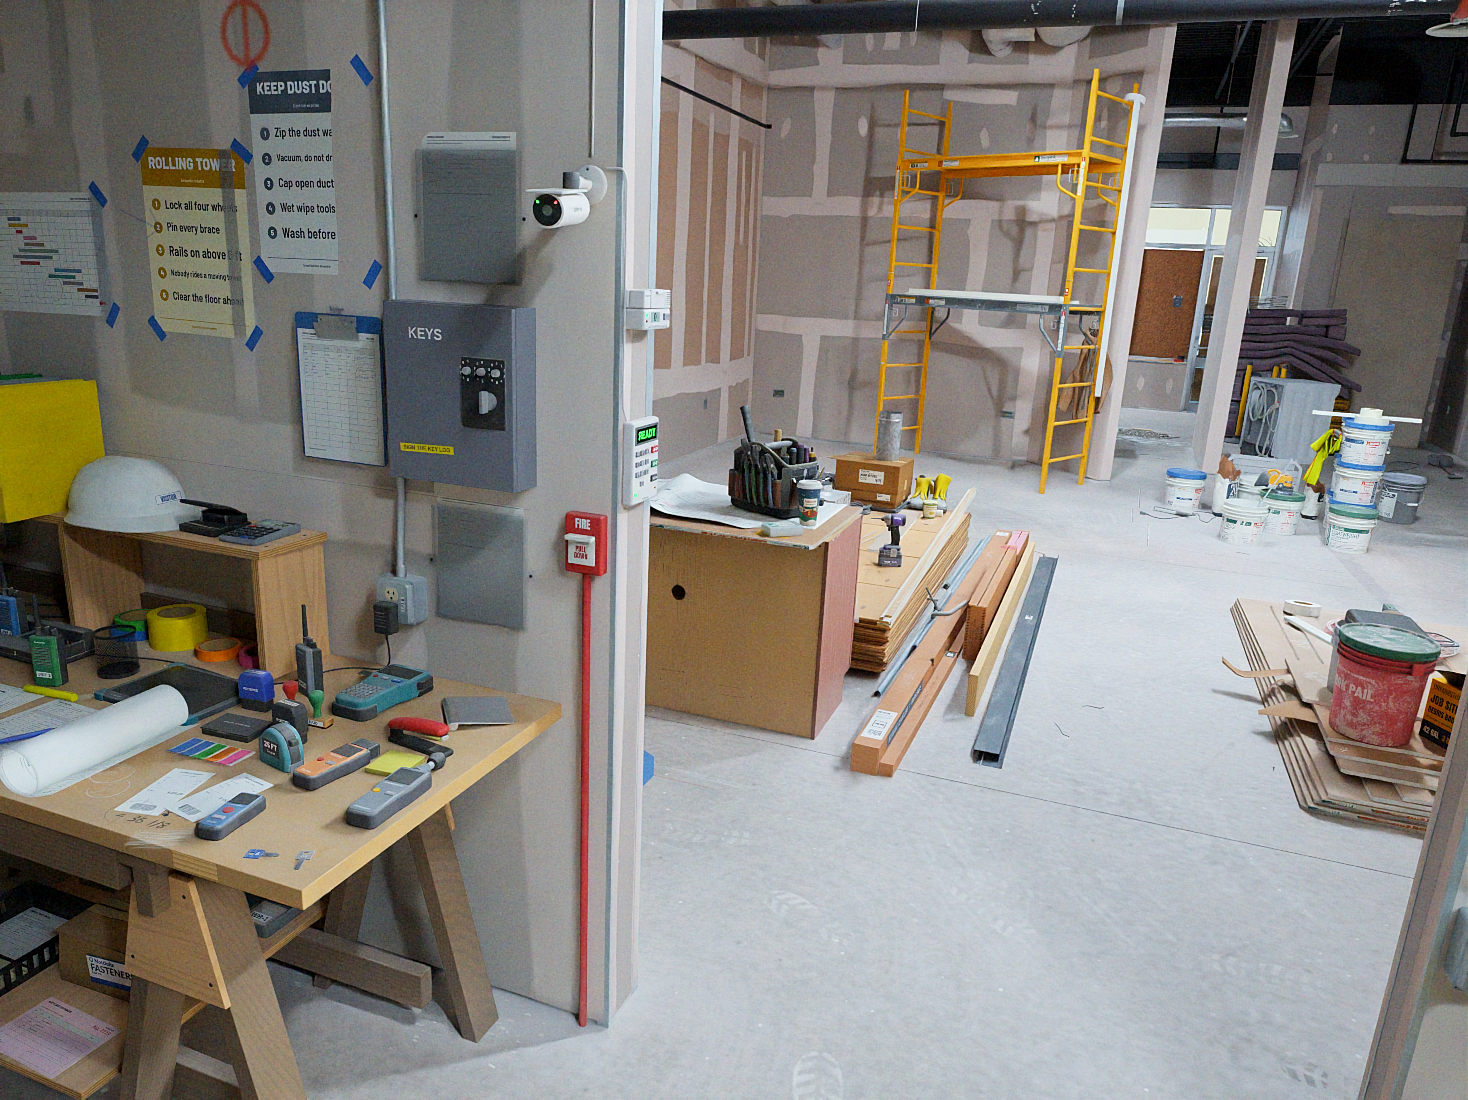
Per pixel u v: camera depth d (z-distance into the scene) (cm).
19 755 173.8
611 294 191.1
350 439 218.7
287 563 220.5
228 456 235.1
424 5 191.1
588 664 210.7
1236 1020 247.0
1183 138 1446.3
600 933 228.3
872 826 326.6
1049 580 612.4
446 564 219.5
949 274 1011.7
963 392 1033.5
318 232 211.7
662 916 275.8
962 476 932.2
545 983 238.0
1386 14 350.8
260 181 213.9
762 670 386.7
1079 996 252.6
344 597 232.6
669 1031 234.2
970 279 1005.6
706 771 357.2
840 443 1085.2
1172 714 425.6
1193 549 705.0
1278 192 1420.3
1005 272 992.5
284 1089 179.8
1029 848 318.3
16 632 228.0
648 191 195.5
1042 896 293.5
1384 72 1197.5
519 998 242.4
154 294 231.8
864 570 506.8
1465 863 161.1
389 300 200.8
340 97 202.2
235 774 180.8
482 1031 229.8
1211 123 1233.0
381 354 210.8
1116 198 898.0
